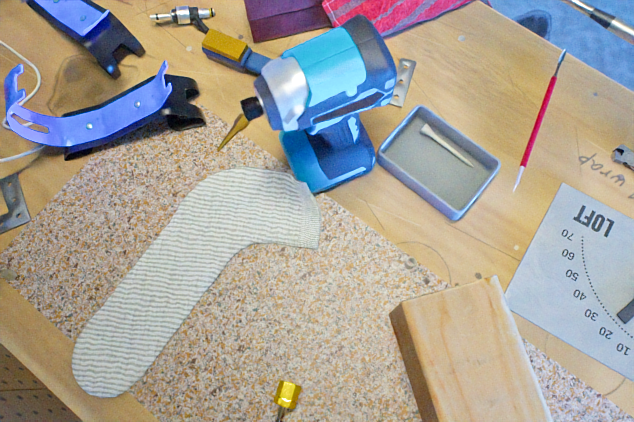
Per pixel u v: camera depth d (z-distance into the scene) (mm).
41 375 542
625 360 527
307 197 559
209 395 528
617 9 1691
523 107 614
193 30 657
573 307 544
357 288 555
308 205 569
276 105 422
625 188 582
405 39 645
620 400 520
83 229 582
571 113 610
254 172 591
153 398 529
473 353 447
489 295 461
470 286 464
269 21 632
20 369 524
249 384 530
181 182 595
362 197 588
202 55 647
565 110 612
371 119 615
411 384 516
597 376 527
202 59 645
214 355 539
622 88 618
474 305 459
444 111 616
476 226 575
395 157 597
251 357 537
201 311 552
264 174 590
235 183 588
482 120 611
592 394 518
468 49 639
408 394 523
